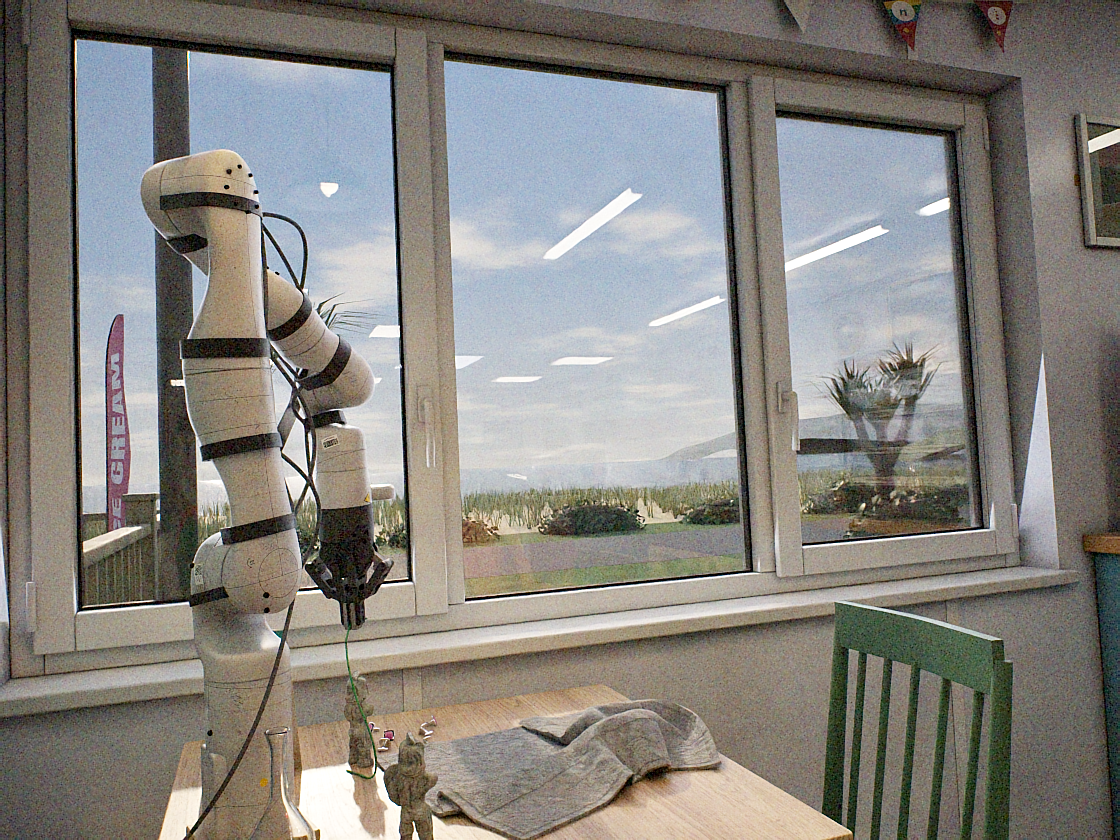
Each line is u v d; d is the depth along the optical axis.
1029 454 2.112
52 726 1.307
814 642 1.789
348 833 0.948
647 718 1.140
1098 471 2.106
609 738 1.111
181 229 0.919
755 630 1.742
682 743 1.185
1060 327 2.094
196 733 1.376
